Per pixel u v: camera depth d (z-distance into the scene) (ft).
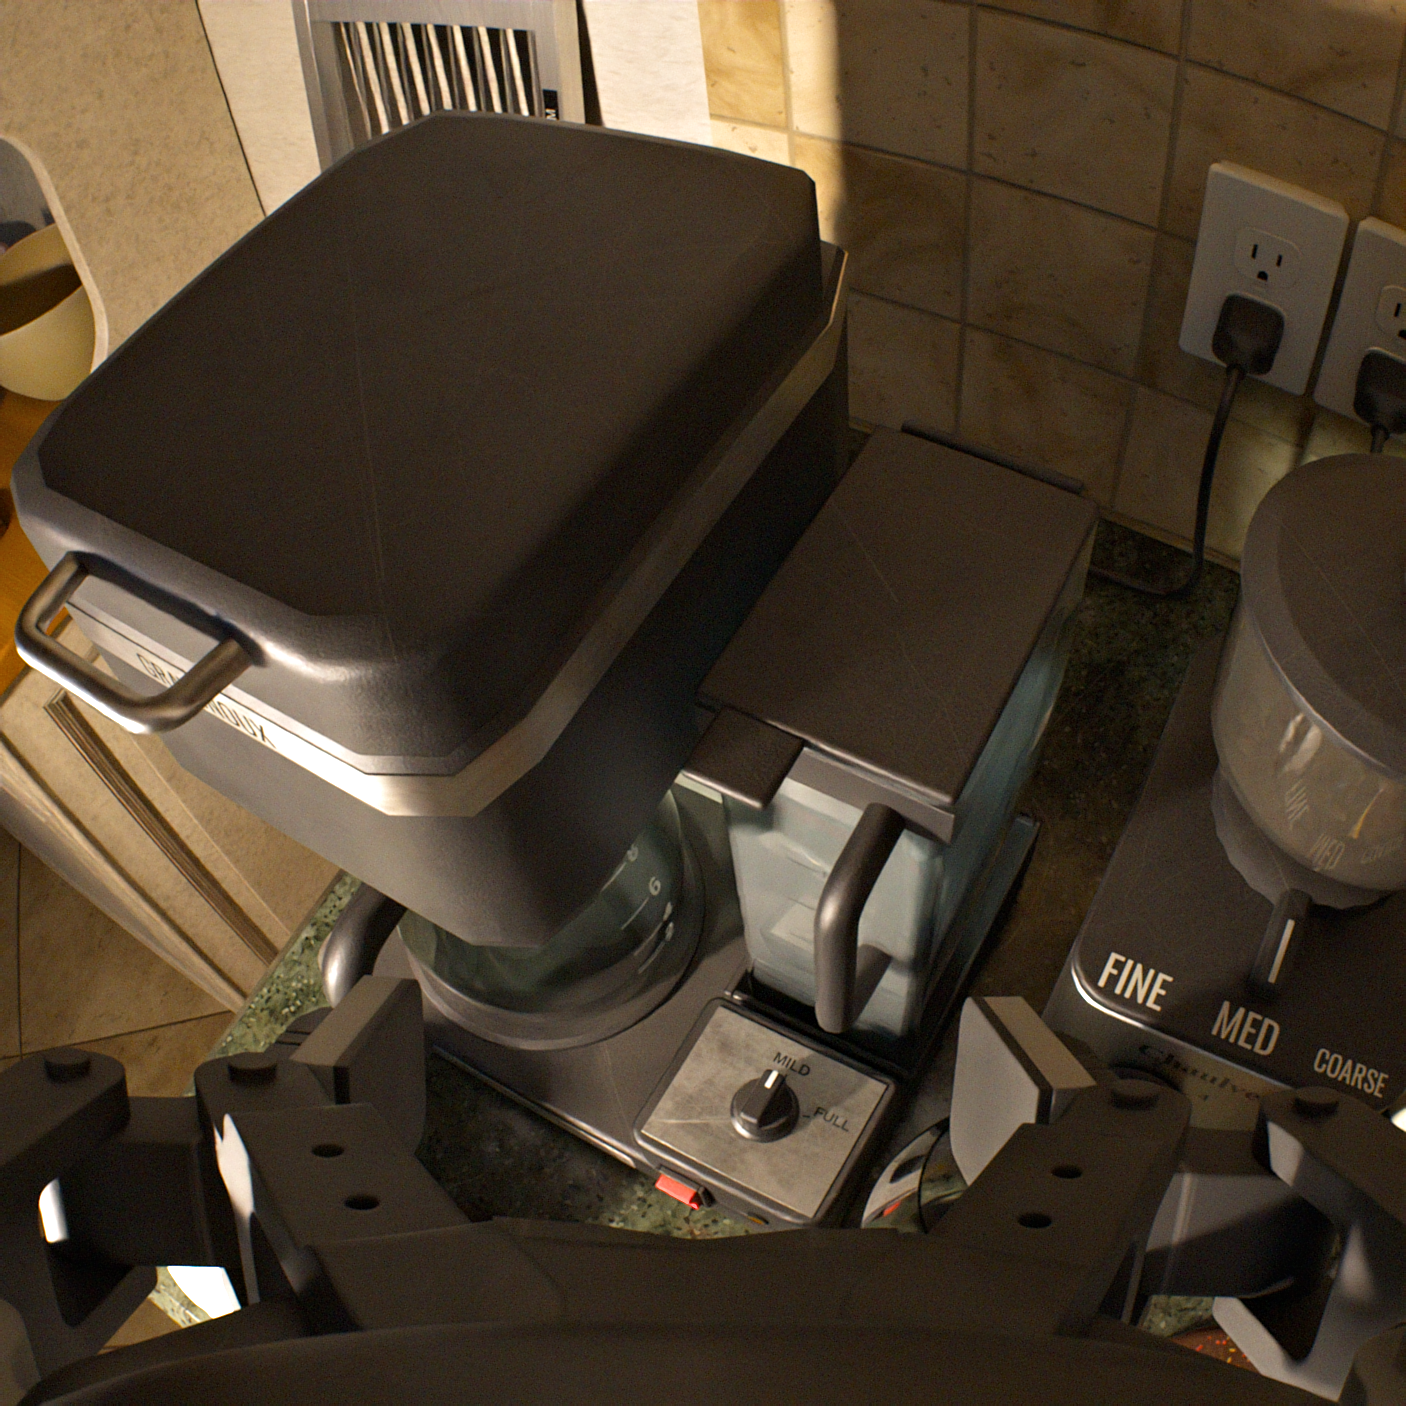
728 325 0.998
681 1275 0.263
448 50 2.237
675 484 1.019
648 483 0.976
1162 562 2.269
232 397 0.990
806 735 1.094
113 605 0.985
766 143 2.054
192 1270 1.392
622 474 0.933
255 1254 0.280
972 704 1.095
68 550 0.945
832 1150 1.498
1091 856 1.945
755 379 1.075
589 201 1.101
